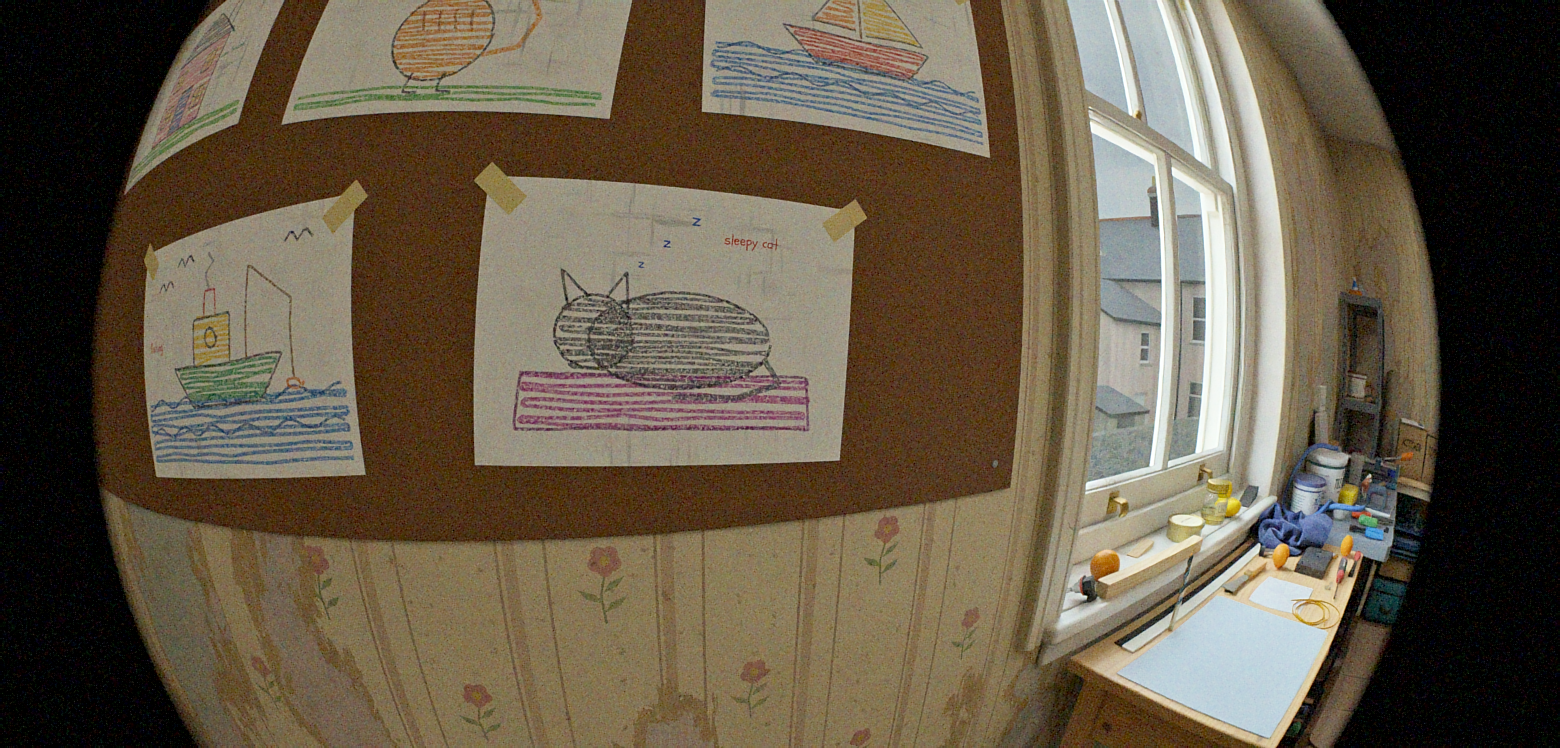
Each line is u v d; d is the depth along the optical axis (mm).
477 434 425
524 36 397
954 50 552
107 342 201
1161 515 987
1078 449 672
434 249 398
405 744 412
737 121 476
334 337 370
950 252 570
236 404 331
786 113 490
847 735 602
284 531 358
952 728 671
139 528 249
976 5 561
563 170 429
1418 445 924
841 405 539
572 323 445
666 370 477
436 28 364
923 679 633
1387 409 1432
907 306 556
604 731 493
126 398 240
